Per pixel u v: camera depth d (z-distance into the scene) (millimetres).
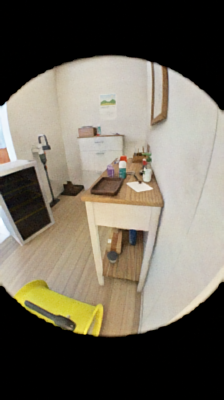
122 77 1731
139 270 870
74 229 1539
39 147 1639
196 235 212
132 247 1062
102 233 1461
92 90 1908
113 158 2142
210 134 176
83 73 1791
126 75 1704
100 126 2168
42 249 1261
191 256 221
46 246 1299
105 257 984
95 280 971
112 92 1870
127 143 2210
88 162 2273
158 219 529
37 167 1264
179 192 325
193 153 245
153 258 624
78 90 1944
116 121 2076
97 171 2318
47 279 969
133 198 514
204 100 178
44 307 484
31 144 1651
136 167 960
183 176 301
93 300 830
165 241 428
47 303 509
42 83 1622
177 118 349
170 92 412
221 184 151
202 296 165
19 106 1348
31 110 1560
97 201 539
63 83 1920
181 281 246
